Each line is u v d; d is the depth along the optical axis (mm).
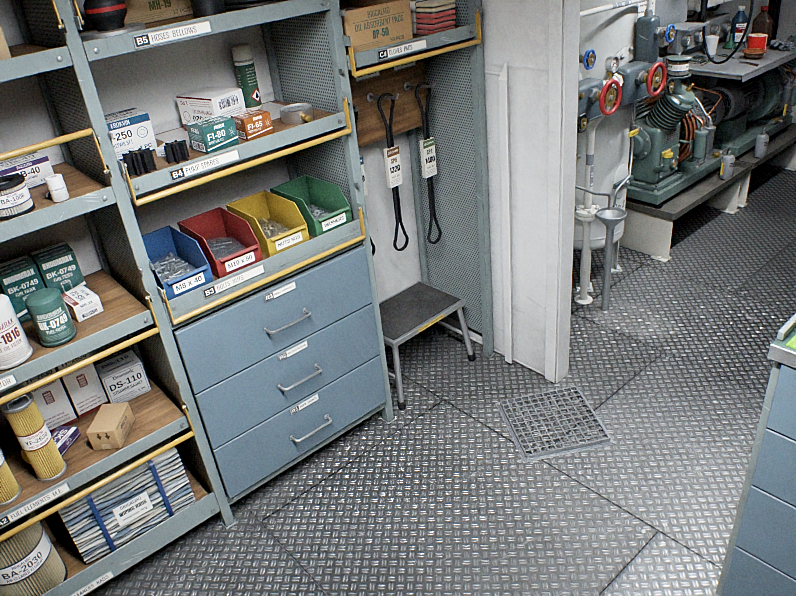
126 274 1937
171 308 1845
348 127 2019
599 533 2081
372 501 2297
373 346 2413
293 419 2268
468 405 2687
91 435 1881
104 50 1509
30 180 1713
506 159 2394
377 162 2712
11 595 1841
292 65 2157
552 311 2588
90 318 1818
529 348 2794
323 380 2302
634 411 2552
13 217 1531
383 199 2800
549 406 2601
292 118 1985
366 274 2272
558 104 2174
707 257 3531
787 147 4440
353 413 2460
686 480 2227
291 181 2263
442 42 2179
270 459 2258
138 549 2035
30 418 1723
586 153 2905
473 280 2843
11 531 1713
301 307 2131
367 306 2327
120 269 1971
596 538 2066
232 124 1826
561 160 2273
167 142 1874
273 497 2357
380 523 2209
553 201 2360
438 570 2026
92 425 1901
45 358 1653
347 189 2205
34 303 1641
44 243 1957
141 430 1971
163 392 2207
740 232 3742
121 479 1983
